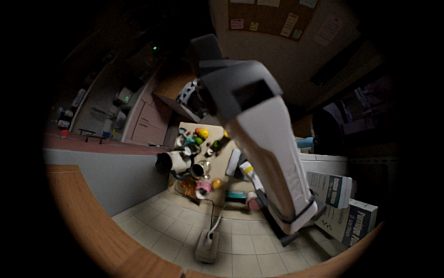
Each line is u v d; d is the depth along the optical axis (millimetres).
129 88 764
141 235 136
